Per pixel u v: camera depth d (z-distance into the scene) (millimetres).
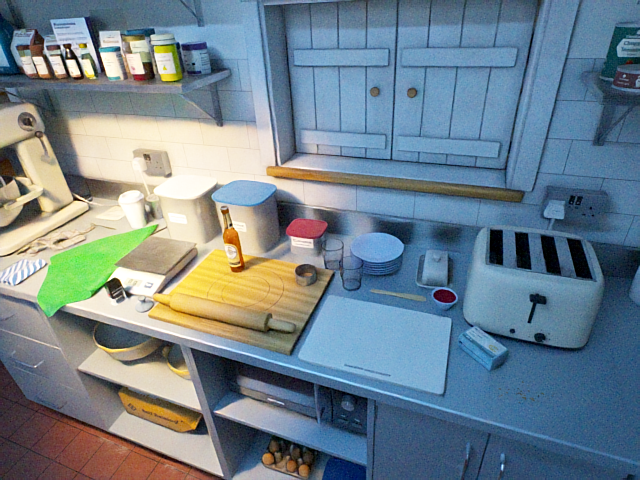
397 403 901
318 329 1060
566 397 864
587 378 902
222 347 1043
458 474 995
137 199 1549
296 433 1233
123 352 1442
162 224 1626
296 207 1490
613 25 918
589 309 897
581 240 1027
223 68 1324
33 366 1569
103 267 1378
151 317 1144
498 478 891
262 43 1230
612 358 944
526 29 1087
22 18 1519
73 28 1314
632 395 860
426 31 1175
